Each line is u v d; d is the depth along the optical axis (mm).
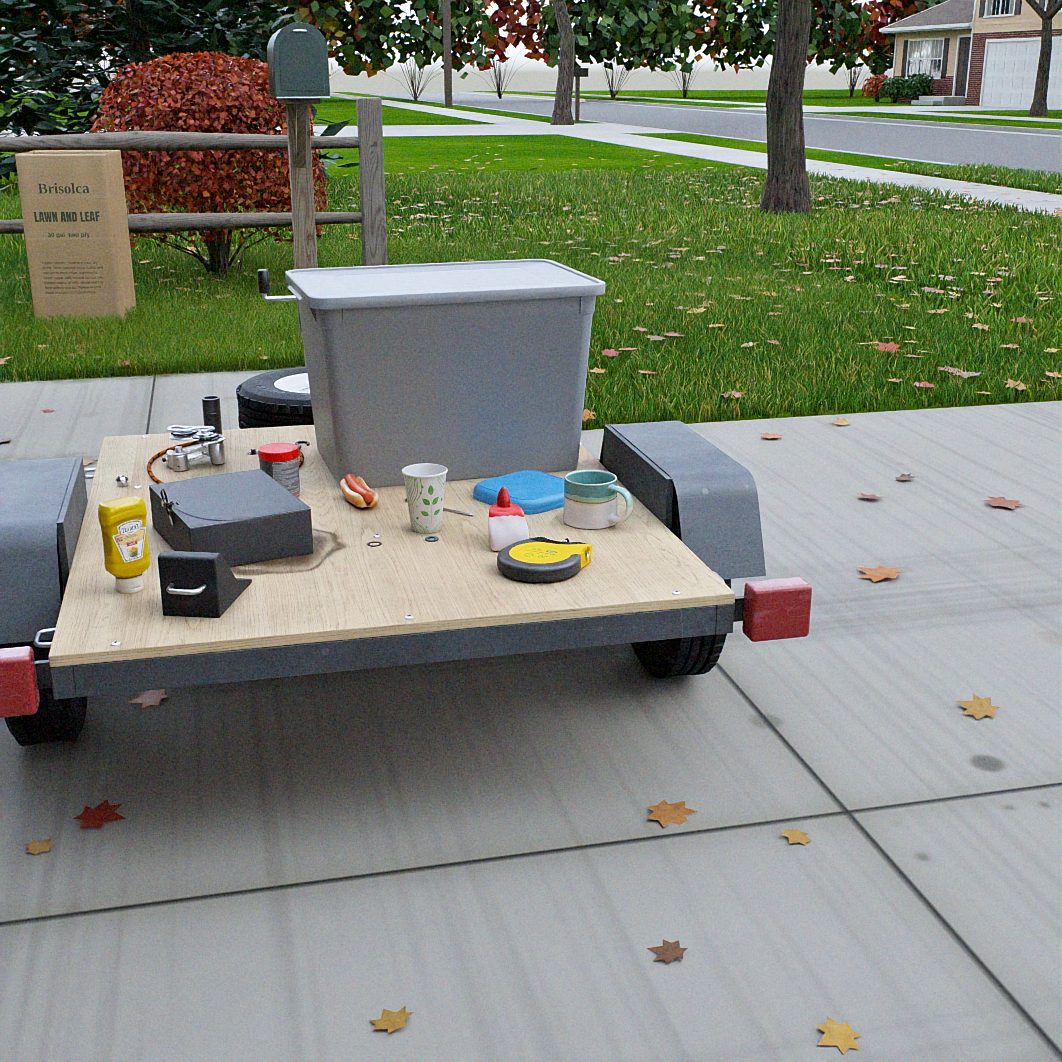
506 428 2652
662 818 2164
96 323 6093
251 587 2115
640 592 2092
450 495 2572
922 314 6510
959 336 5850
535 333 2596
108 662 1891
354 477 2552
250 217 6865
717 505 2369
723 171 15470
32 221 6165
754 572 2374
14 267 8113
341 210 11341
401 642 1985
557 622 2034
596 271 7773
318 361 2612
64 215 6161
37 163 6083
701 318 6480
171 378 5310
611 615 2052
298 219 5646
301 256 5697
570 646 2052
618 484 2639
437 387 2577
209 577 1975
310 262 5713
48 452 4276
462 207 11803
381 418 2566
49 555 2125
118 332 5892
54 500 2254
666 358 5534
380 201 6959
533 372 2625
